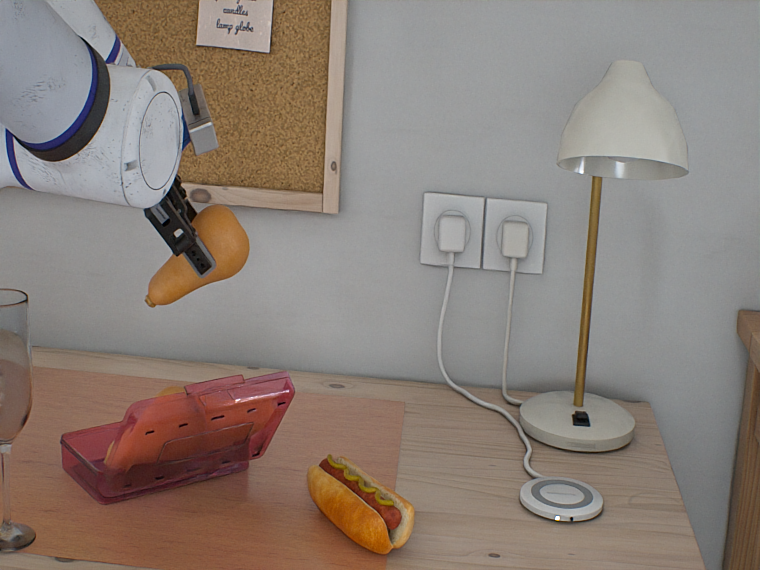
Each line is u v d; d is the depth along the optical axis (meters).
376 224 1.803
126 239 1.830
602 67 1.739
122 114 1.070
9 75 0.958
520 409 1.708
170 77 1.766
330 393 1.766
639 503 1.509
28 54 0.961
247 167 1.786
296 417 1.678
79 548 1.317
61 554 1.302
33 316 1.863
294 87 1.759
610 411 1.693
